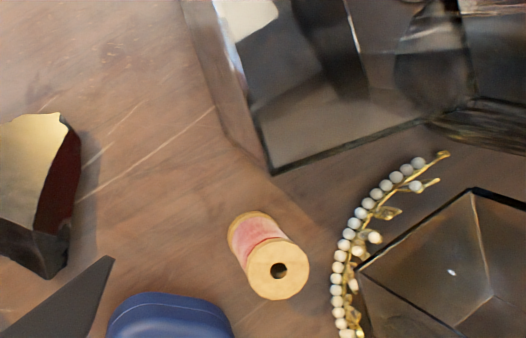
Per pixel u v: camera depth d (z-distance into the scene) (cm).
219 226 25.4
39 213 21.8
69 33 23.5
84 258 25.1
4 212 22.0
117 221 25.0
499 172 26.3
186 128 24.6
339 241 25.8
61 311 5.5
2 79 23.5
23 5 23.1
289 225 25.8
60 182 22.6
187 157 24.8
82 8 23.4
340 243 25.7
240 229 24.3
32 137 22.4
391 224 26.2
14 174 22.2
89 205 24.7
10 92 23.6
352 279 24.4
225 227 25.5
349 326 26.2
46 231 22.1
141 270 25.4
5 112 23.8
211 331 22.2
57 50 23.5
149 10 23.6
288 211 25.6
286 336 26.6
